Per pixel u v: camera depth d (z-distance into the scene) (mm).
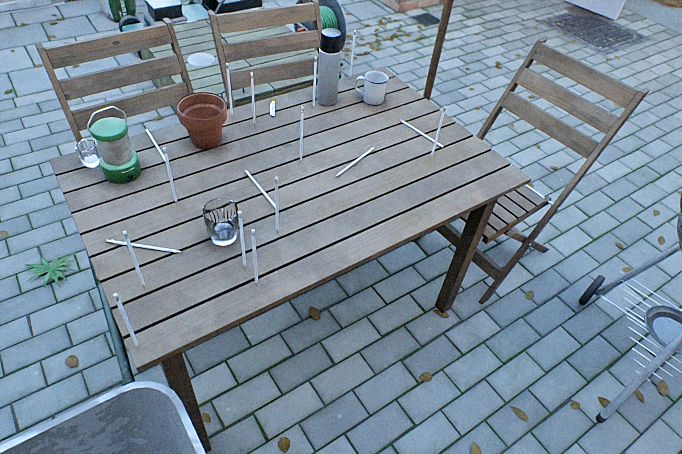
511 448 1648
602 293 2003
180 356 1128
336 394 1732
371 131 1595
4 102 2772
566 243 2338
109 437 1102
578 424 1724
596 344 1959
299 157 1475
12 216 2191
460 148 1568
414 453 1612
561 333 1983
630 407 1785
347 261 1209
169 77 2636
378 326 1938
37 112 2727
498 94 3246
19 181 2345
